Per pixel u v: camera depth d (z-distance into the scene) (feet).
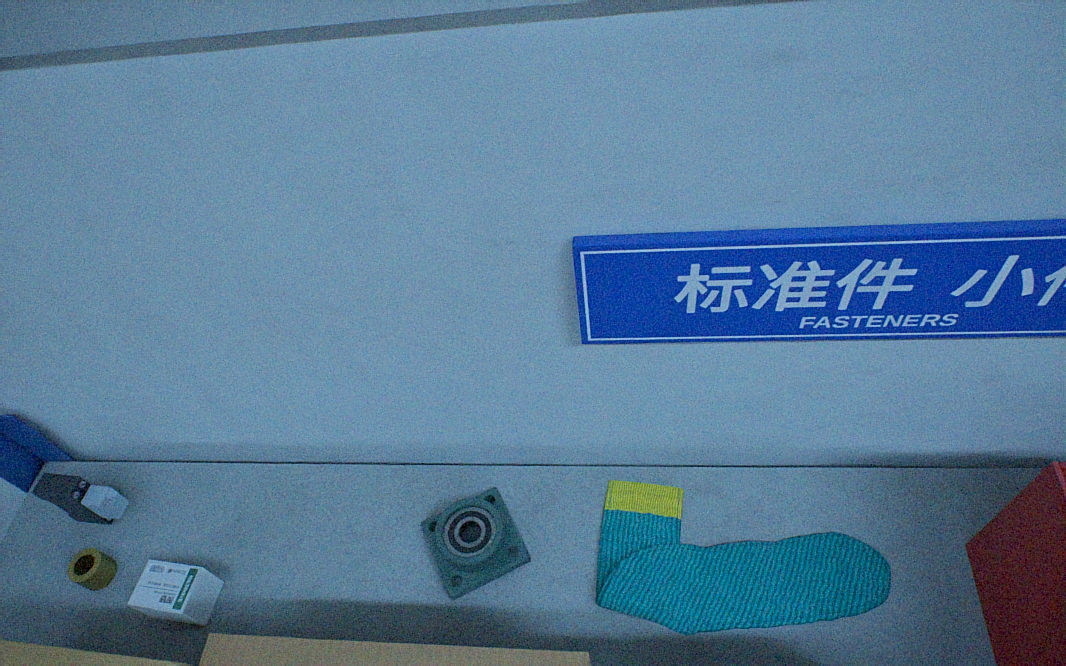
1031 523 1.517
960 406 1.797
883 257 1.332
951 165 1.198
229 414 2.118
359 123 1.219
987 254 1.305
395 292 1.589
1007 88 1.073
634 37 1.054
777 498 1.979
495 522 1.932
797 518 1.936
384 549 2.034
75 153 1.318
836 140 1.175
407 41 1.086
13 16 1.060
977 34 1.009
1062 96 1.077
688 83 1.110
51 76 1.182
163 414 2.149
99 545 2.159
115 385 2.025
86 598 2.054
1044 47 1.016
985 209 1.270
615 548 1.935
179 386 2.003
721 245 1.339
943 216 1.291
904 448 1.992
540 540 1.992
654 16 1.025
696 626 1.767
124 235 1.497
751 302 1.467
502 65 1.109
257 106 1.204
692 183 1.274
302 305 1.653
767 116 1.148
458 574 1.922
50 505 2.274
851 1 0.985
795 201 1.289
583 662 1.440
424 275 1.535
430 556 2.003
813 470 2.017
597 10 1.024
